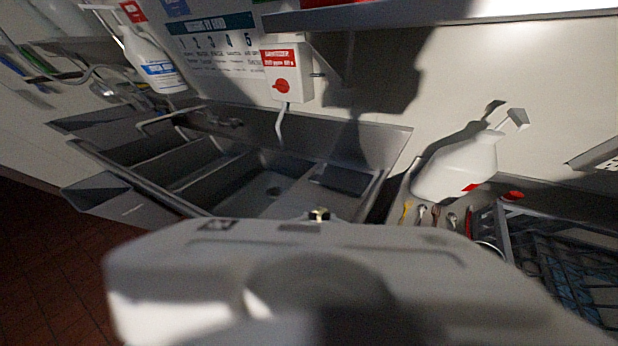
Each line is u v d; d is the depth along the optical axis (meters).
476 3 0.188
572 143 0.413
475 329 0.058
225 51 0.656
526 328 0.059
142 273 0.062
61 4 0.895
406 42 0.406
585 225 0.385
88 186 1.237
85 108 1.115
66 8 0.903
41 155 1.057
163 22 0.685
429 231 0.118
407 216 0.526
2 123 0.913
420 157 0.618
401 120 0.559
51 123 0.957
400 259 0.085
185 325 0.065
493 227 0.411
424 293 0.061
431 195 0.543
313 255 0.067
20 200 1.814
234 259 0.066
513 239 0.455
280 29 0.299
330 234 0.107
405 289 0.063
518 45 0.335
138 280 0.063
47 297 1.088
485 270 0.075
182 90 0.892
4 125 0.920
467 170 0.423
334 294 0.067
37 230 1.500
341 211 0.580
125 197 1.100
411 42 0.402
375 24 0.238
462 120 0.480
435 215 0.522
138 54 0.719
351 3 0.233
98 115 1.127
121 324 0.067
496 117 0.440
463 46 0.369
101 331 0.947
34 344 0.916
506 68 0.366
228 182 0.911
